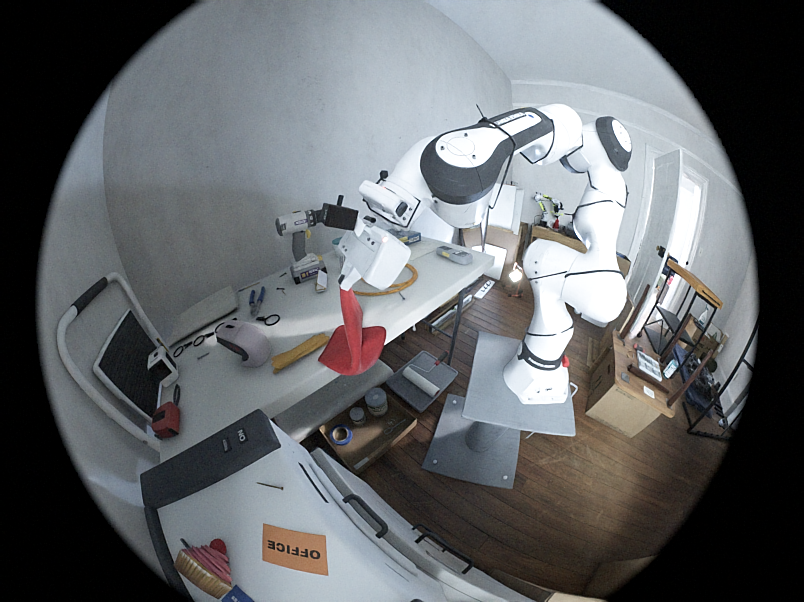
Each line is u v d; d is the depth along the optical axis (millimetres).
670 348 426
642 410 442
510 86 1411
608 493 322
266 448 173
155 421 153
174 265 441
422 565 134
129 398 144
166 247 394
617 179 202
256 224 643
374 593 51
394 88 715
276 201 663
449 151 178
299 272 633
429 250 849
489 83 1151
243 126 416
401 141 929
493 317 1614
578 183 1597
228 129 381
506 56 863
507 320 1569
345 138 726
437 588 78
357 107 670
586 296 264
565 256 302
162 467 85
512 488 572
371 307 516
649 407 404
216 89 242
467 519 496
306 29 256
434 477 687
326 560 80
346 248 365
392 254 268
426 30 518
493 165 177
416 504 585
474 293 1939
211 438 158
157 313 420
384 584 62
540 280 355
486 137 174
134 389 175
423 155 207
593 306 255
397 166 294
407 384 1136
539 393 439
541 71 891
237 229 594
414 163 275
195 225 460
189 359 343
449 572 116
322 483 224
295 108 507
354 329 361
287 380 328
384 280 278
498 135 175
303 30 253
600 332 1301
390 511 417
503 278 2123
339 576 66
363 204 962
